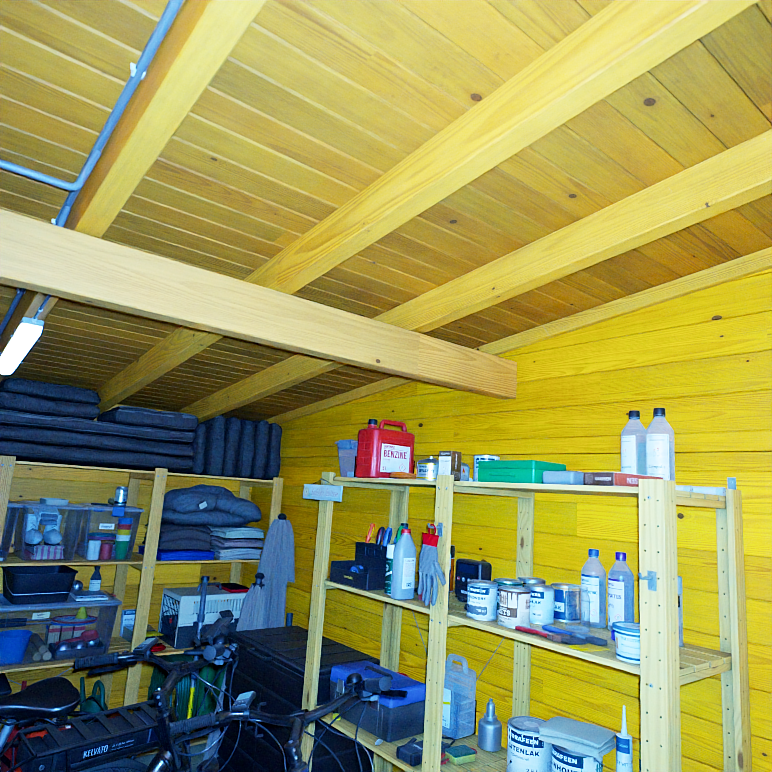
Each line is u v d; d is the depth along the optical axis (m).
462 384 2.315
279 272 1.835
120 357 2.878
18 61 1.133
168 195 1.563
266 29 1.065
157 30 1.040
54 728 1.904
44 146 1.372
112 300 1.525
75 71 1.157
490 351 2.674
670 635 1.448
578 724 1.971
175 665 1.871
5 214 1.393
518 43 1.096
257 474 3.809
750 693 1.708
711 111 1.268
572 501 2.260
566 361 2.385
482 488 2.180
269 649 2.926
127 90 1.173
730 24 1.057
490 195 1.567
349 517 3.339
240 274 2.013
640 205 1.539
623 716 1.903
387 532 2.635
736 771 1.632
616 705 2.001
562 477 1.804
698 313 2.005
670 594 1.466
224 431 3.709
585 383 2.300
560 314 2.365
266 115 1.280
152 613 3.802
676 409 2.009
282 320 1.835
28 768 1.772
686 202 1.443
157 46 1.073
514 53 1.118
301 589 3.595
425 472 2.263
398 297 2.201
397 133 1.332
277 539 3.630
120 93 1.213
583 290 2.146
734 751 1.681
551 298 2.213
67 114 1.271
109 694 3.561
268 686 2.840
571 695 2.133
